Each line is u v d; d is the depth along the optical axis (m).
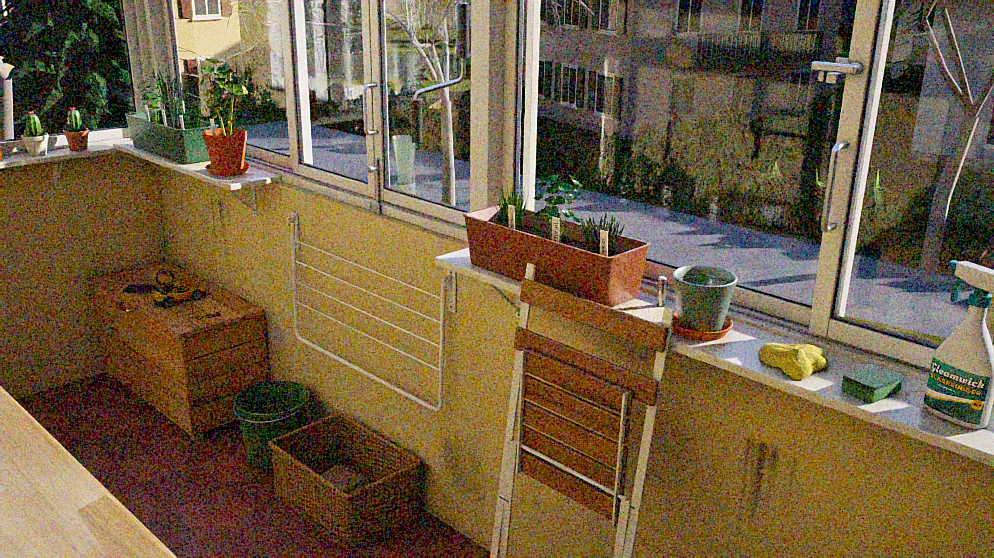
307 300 3.113
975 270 1.432
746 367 1.694
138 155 3.421
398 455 2.875
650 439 1.851
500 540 2.210
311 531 2.780
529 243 2.052
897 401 1.572
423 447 2.820
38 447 0.334
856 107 1.636
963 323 1.464
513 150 2.351
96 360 3.764
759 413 1.896
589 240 1.992
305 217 2.994
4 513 0.295
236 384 3.334
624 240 2.035
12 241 3.404
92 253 3.635
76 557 0.274
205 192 3.468
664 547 2.184
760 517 1.958
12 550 0.277
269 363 3.426
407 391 2.810
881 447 1.717
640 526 2.225
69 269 3.585
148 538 0.283
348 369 3.029
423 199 2.603
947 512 1.654
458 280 2.502
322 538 2.748
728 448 1.975
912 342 1.674
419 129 2.081
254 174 3.104
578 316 1.935
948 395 1.492
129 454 3.187
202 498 2.938
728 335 1.837
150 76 3.620
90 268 3.645
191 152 3.223
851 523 1.802
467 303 2.498
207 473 3.080
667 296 2.033
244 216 3.292
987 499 1.596
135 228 3.738
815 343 1.797
